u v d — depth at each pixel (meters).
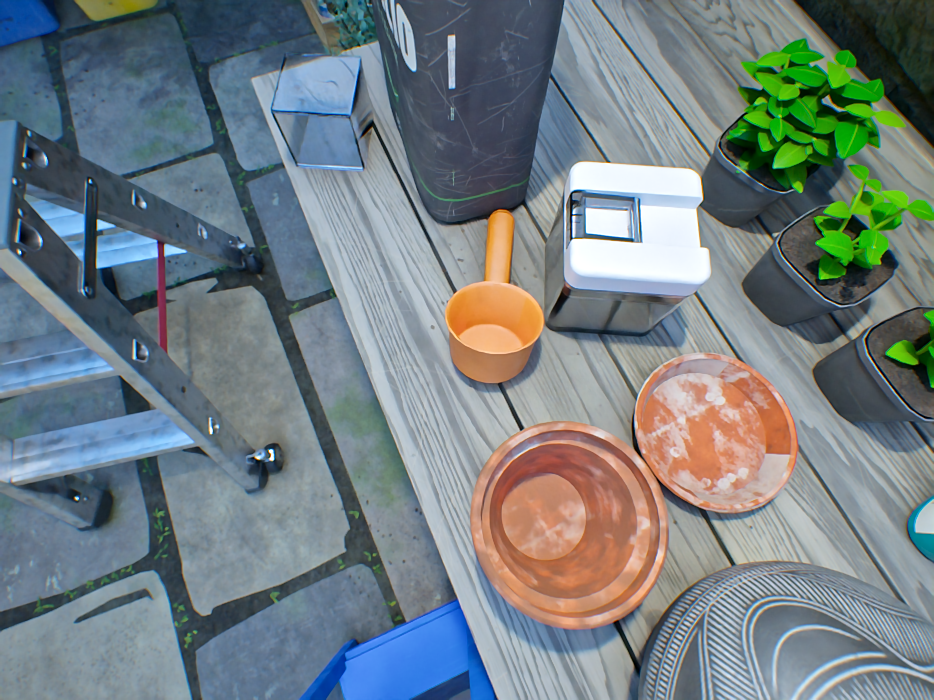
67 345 0.774
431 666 0.961
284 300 1.386
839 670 0.226
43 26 1.692
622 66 0.572
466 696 0.860
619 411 0.433
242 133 1.582
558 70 0.569
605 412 0.432
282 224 1.470
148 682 1.070
